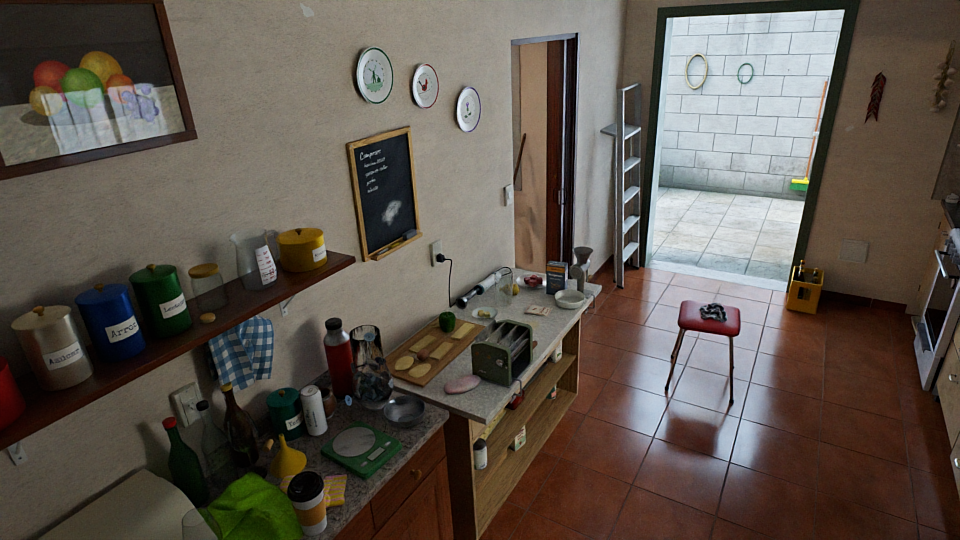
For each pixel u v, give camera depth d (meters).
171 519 1.340
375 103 1.996
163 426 1.459
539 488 2.657
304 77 1.732
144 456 1.502
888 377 3.302
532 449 2.765
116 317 1.217
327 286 1.986
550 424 2.929
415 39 2.155
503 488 2.543
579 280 2.730
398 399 1.895
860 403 3.100
